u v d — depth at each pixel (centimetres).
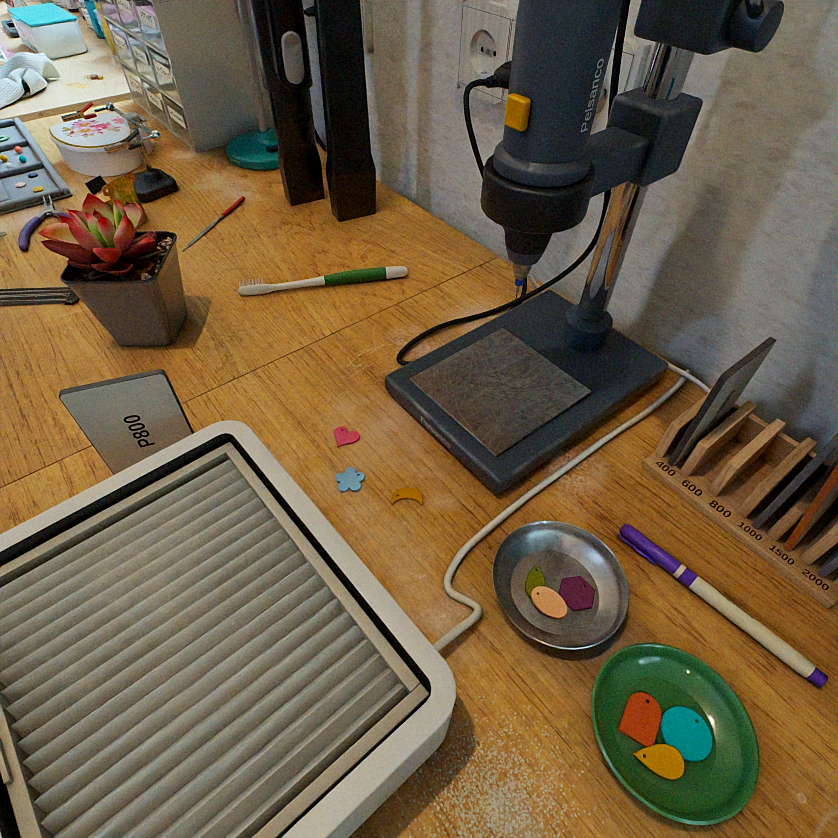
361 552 38.8
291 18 56.0
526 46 26.8
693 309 51.0
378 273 60.2
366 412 47.8
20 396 48.8
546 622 35.3
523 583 37.1
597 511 41.2
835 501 40.6
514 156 30.7
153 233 49.9
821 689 32.9
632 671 32.8
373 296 59.2
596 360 49.3
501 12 51.5
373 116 76.4
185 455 35.5
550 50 26.2
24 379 50.3
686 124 36.0
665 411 48.1
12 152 82.4
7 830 22.7
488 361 48.7
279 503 35.3
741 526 39.4
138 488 34.5
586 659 34.0
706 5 29.8
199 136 82.5
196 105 79.7
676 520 40.7
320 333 55.0
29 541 31.5
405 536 39.7
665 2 31.3
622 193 40.0
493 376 47.4
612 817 28.6
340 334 54.9
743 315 47.5
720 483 40.2
